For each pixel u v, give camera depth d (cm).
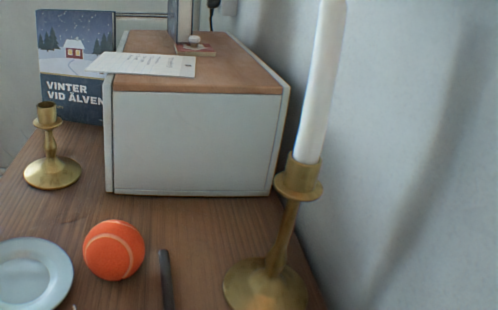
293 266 34.3
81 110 70.0
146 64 49.0
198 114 42.8
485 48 15.1
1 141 189.1
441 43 18.9
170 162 45.5
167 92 42.4
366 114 28.3
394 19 24.2
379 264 23.5
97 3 158.3
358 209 28.1
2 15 164.5
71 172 52.1
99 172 53.9
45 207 45.5
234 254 36.9
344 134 32.1
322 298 29.7
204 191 46.7
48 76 70.0
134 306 30.8
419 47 21.2
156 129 44.0
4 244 36.8
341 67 33.3
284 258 28.9
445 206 17.5
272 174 45.0
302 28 43.7
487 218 13.9
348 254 28.6
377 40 26.7
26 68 172.7
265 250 37.1
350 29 31.4
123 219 43.4
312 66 23.5
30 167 53.5
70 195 48.2
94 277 34.3
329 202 33.9
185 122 43.4
